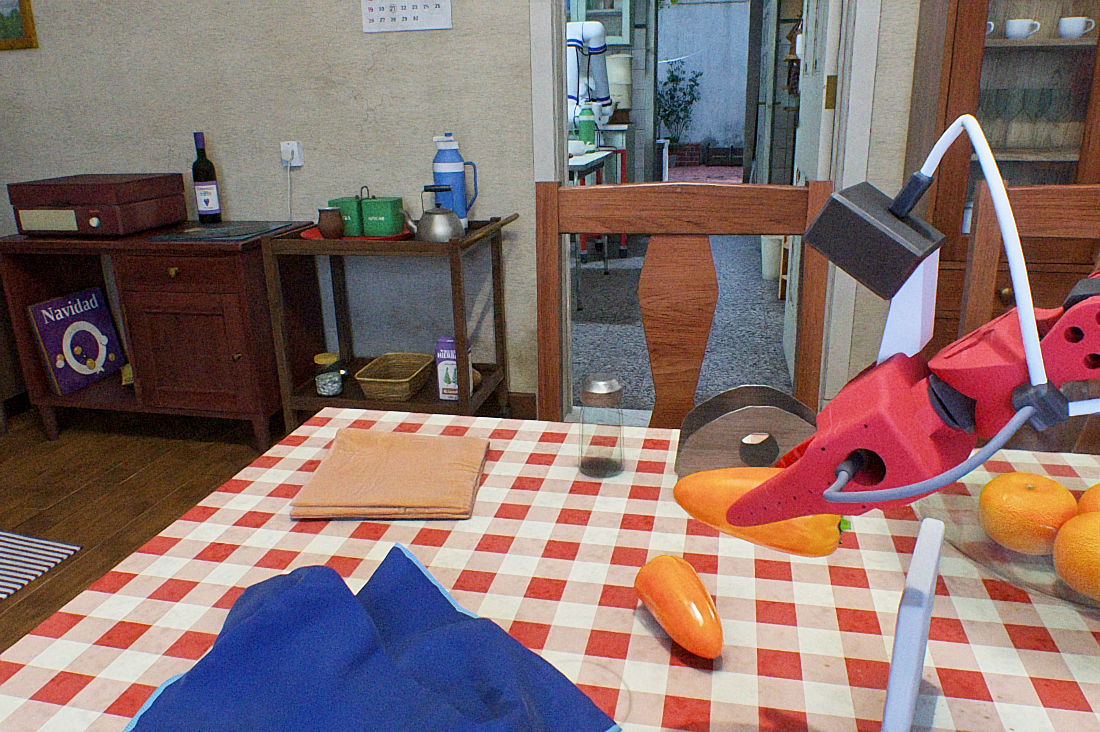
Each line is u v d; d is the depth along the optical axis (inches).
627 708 17.08
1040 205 41.89
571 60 214.96
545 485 27.10
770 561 22.37
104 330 114.74
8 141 116.61
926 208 80.03
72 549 80.57
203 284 94.88
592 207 45.78
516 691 16.50
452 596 21.12
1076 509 21.45
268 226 101.75
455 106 101.20
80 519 87.21
